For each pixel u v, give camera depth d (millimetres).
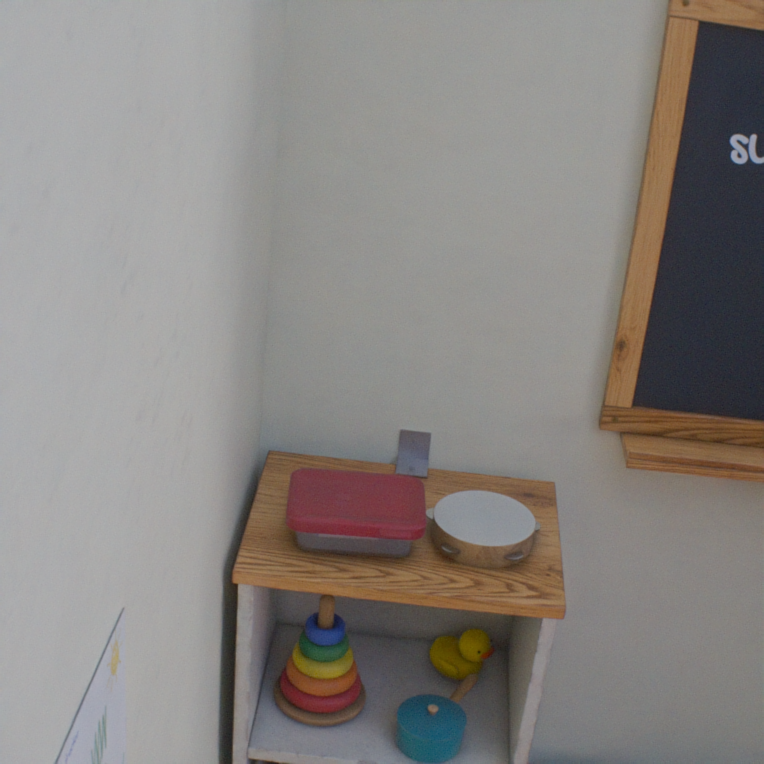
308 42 1461
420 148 1508
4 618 621
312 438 1688
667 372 1597
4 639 624
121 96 743
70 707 777
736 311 1555
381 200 1540
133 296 844
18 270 589
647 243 1517
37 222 610
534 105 1476
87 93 668
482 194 1528
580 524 1718
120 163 763
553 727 1877
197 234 1056
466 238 1553
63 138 635
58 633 733
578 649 1810
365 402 1659
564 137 1490
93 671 834
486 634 1689
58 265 656
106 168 731
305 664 1592
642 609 1773
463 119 1489
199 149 1018
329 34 1455
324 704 1594
